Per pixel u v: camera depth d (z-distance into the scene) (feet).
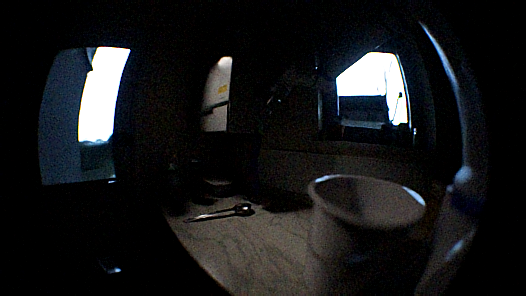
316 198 0.679
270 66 2.576
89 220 0.817
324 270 0.573
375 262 0.364
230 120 2.034
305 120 2.262
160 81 2.153
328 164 2.051
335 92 2.307
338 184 1.120
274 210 2.122
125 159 1.756
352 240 0.455
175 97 2.555
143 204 2.036
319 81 1.654
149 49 1.637
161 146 2.445
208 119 2.331
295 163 2.408
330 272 0.532
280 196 2.590
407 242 0.723
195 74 2.851
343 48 1.083
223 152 3.321
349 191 1.104
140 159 2.045
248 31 2.025
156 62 1.927
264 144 2.817
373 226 0.360
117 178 1.593
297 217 1.886
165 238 2.420
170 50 2.097
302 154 2.318
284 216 1.929
